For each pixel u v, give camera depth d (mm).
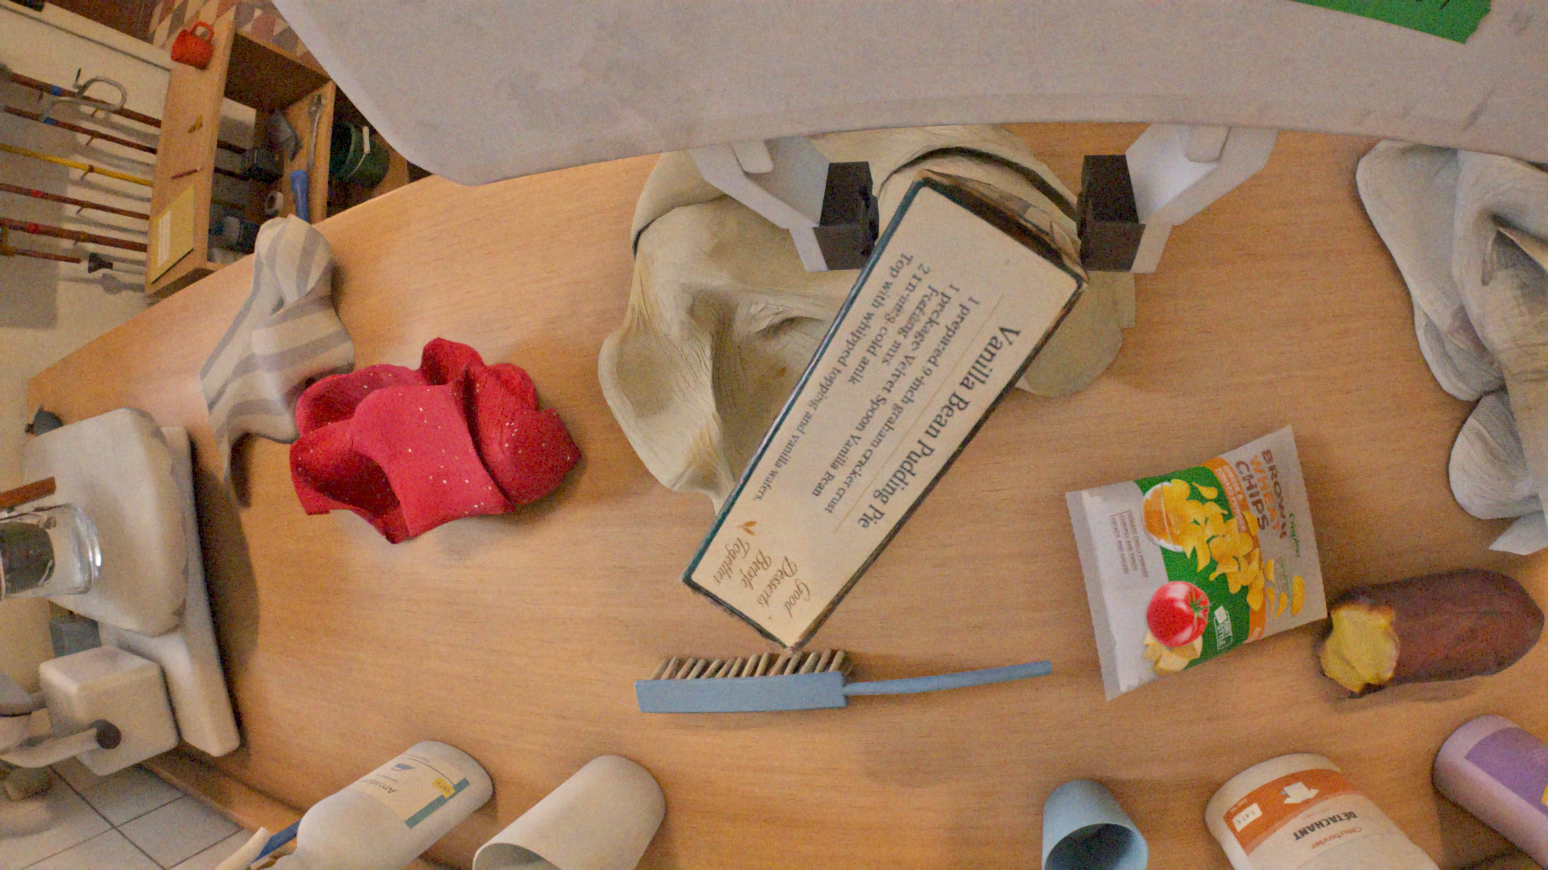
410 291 442
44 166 802
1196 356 299
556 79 79
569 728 405
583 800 332
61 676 422
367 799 346
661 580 384
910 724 342
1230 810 266
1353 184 267
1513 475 222
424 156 98
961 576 335
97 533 450
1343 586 271
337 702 478
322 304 451
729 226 327
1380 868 166
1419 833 241
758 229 344
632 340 360
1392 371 263
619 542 392
